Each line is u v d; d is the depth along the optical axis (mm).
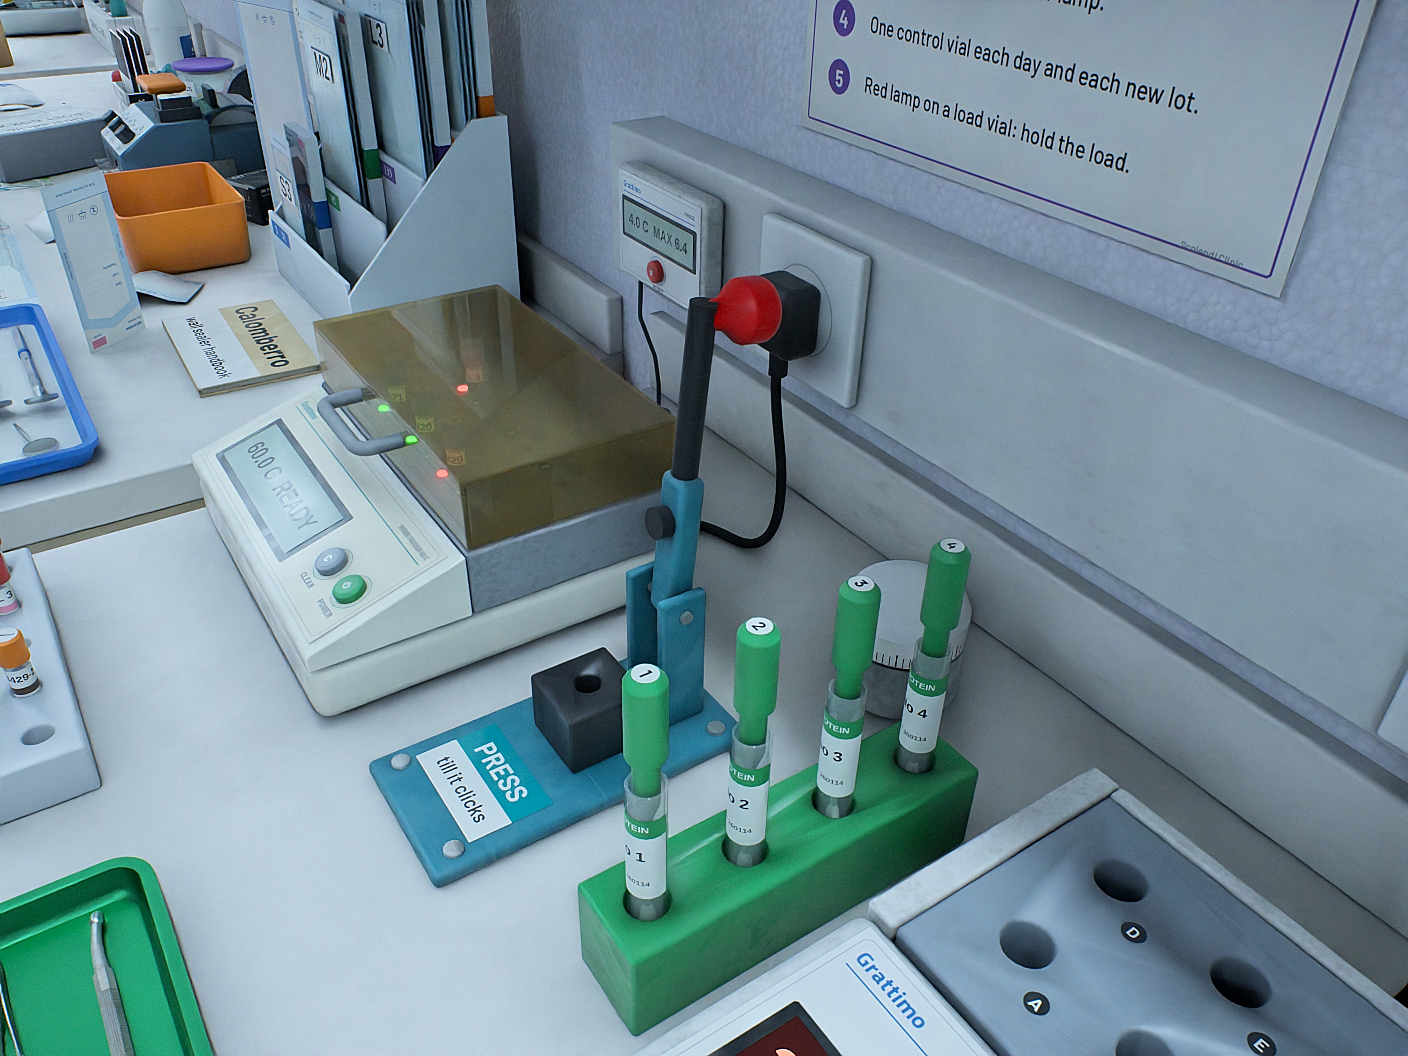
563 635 598
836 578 648
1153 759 531
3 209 1157
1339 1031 324
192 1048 381
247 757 518
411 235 858
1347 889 464
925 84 544
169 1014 406
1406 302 392
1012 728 547
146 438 765
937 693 437
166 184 1102
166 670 567
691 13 692
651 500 580
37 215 1144
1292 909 461
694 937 395
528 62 893
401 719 542
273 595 543
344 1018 410
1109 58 456
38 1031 400
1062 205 497
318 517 578
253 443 645
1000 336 496
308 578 545
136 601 614
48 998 411
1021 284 501
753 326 445
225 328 902
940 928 350
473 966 429
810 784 452
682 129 716
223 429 778
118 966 422
